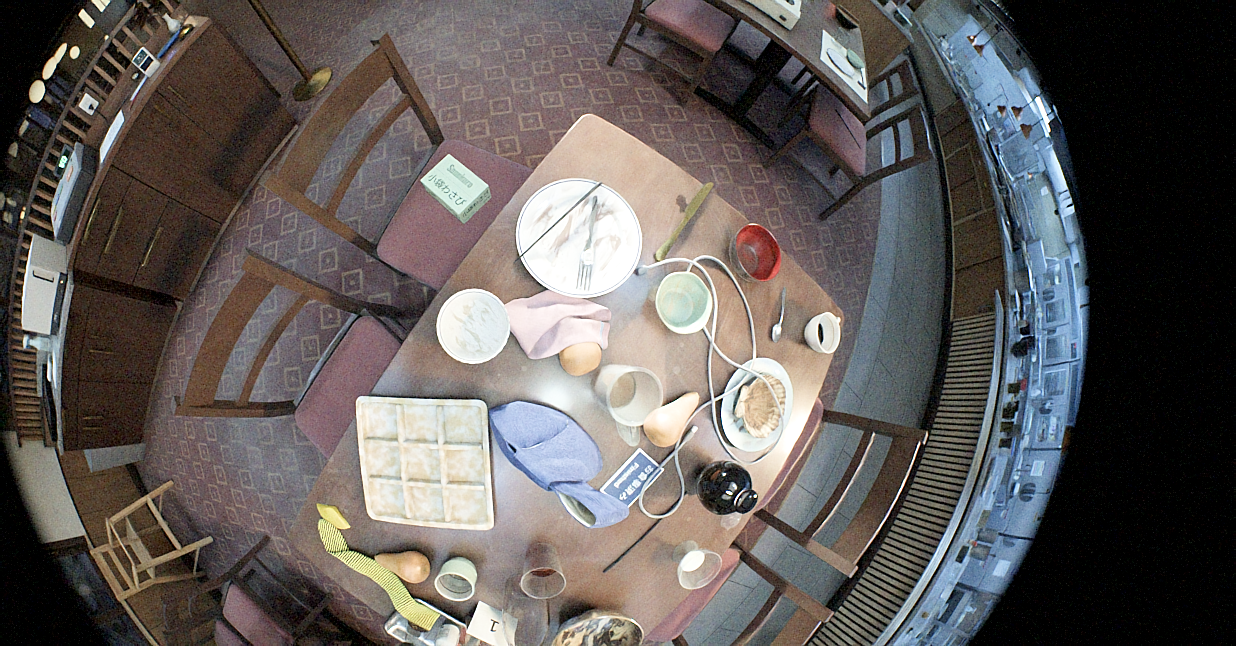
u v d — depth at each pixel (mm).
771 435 541
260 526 1108
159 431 1146
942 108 1443
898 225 1444
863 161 1001
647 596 497
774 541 1137
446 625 466
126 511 583
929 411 1183
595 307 573
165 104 604
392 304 1312
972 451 605
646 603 493
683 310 585
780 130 1505
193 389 467
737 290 602
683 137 1463
